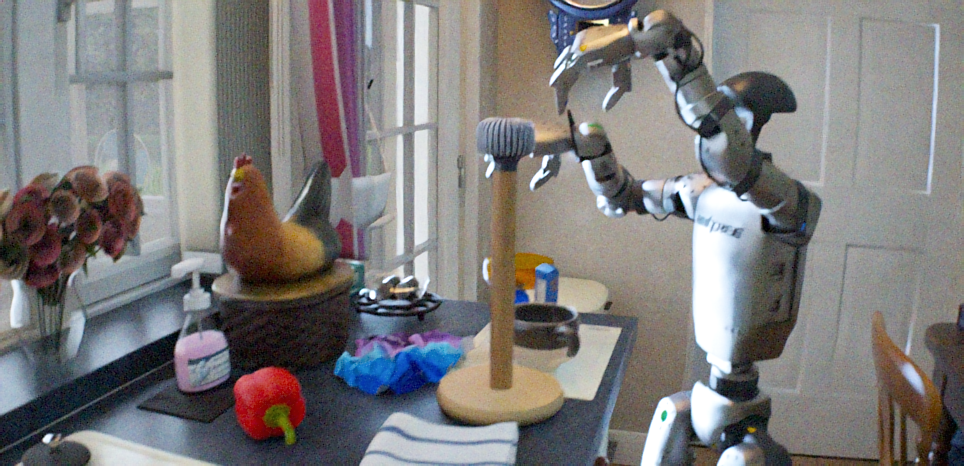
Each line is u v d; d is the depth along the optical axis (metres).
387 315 1.231
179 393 0.929
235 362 1.025
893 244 2.409
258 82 1.295
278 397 0.804
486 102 2.430
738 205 1.228
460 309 1.323
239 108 1.261
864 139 2.384
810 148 2.444
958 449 1.758
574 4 2.249
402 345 1.136
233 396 0.930
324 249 1.046
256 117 1.311
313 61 1.206
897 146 2.349
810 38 2.373
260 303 0.979
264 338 0.995
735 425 1.293
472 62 2.292
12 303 0.986
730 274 1.235
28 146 0.952
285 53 1.468
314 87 1.223
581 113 2.469
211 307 1.167
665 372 2.551
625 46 1.056
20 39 0.912
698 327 1.354
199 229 1.246
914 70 2.282
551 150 1.345
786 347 2.594
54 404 0.823
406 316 1.237
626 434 2.622
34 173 0.968
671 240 2.461
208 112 1.196
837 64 2.358
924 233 2.368
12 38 0.911
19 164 0.945
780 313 1.227
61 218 0.787
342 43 1.202
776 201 1.086
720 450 1.331
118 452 0.755
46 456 0.698
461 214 2.404
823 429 2.600
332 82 1.204
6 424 0.748
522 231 2.606
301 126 1.279
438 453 0.783
